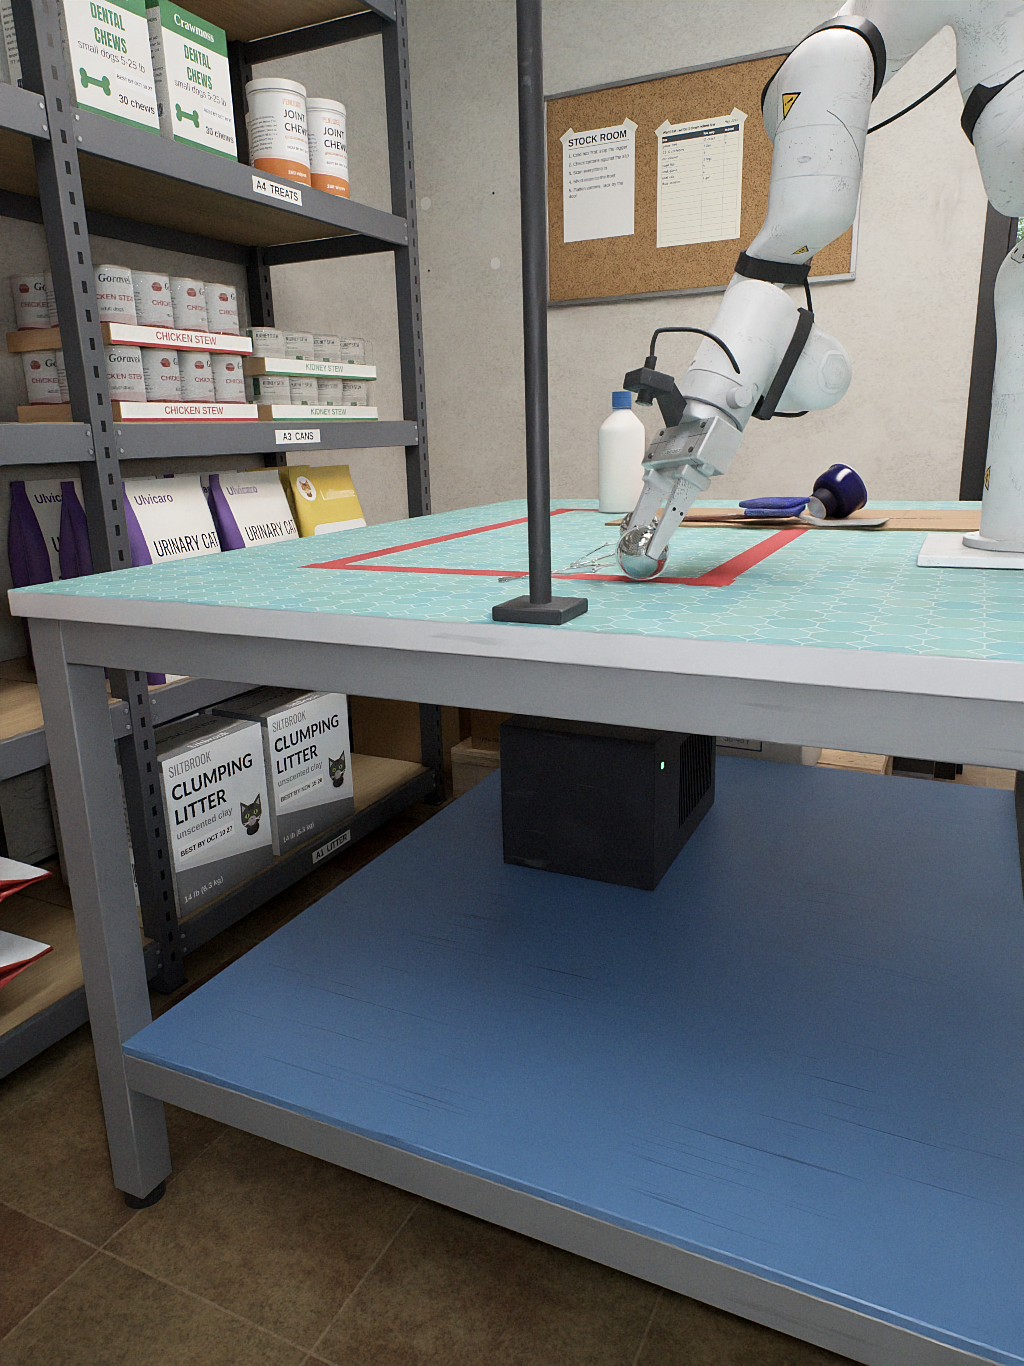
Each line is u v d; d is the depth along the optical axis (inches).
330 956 50.00
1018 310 37.23
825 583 34.91
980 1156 35.45
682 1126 37.26
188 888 65.69
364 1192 46.50
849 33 33.97
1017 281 36.71
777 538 48.67
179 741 66.62
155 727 70.01
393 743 104.99
